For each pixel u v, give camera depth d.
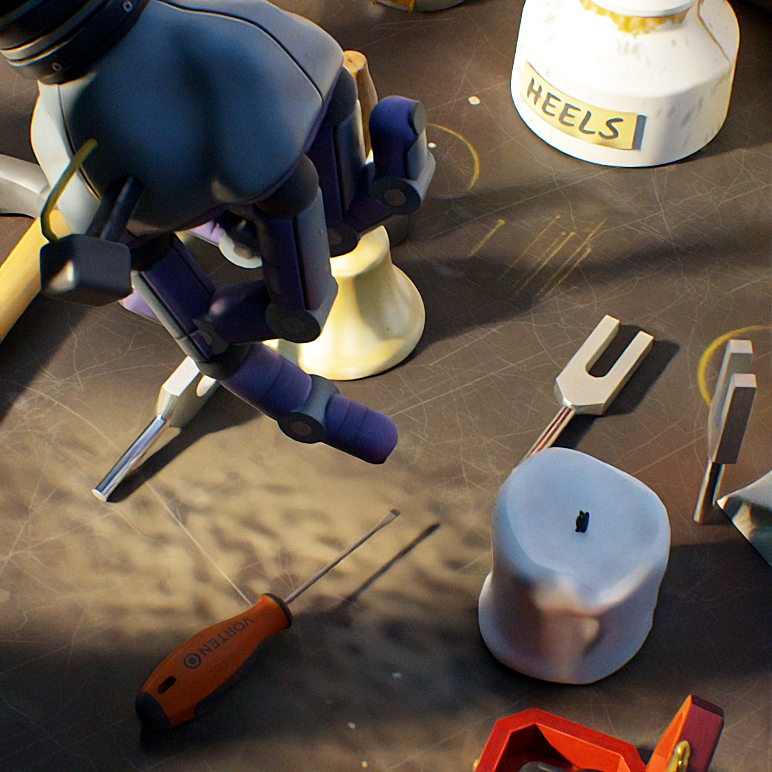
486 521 0.888
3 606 0.848
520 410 0.930
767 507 0.869
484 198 1.020
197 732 0.813
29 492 0.888
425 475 0.903
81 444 0.907
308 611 0.853
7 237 0.989
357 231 0.729
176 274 0.713
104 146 0.653
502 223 1.009
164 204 0.664
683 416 0.932
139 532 0.876
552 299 0.976
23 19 0.633
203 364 0.741
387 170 0.700
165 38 0.646
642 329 0.966
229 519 0.883
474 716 0.823
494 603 0.830
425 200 1.017
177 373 0.901
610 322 0.955
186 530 0.878
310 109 0.657
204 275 0.726
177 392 0.895
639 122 1.014
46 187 0.969
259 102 0.644
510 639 0.826
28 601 0.850
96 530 0.876
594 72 1.003
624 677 0.838
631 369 0.940
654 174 1.036
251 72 0.642
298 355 0.936
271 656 0.838
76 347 0.944
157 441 0.909
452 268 0.987
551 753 0.794
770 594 0.868
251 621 0.823
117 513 0.882
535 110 1.038
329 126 0.692
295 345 0.937
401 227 0.990
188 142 0.651
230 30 0.643
